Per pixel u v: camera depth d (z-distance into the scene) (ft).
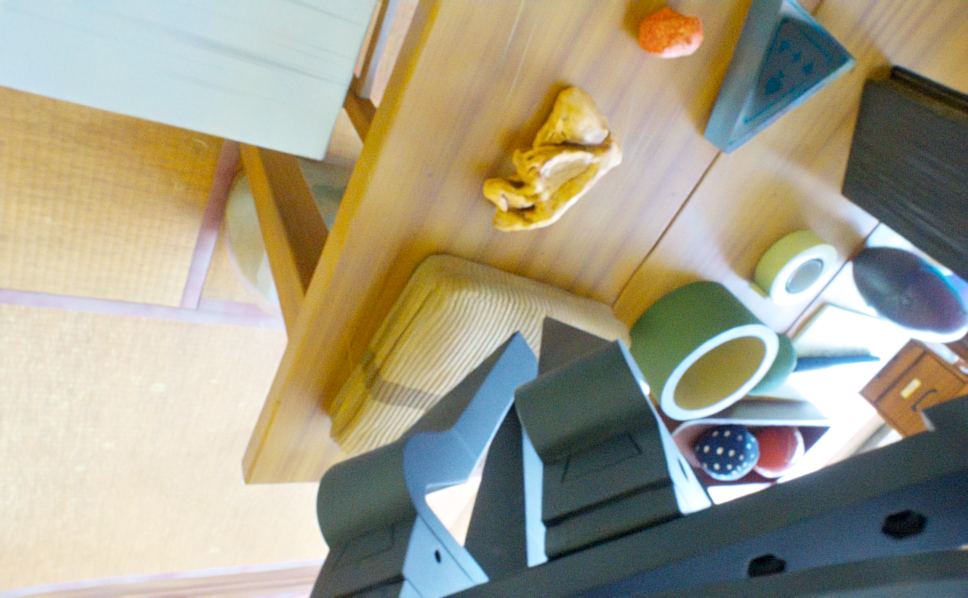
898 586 0.175
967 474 0.213
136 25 0.838
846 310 1.839
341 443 1.266
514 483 0.478
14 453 3.965
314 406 1.310
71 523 4.531
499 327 1.172
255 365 4.221
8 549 4.468
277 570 5.857
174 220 3.387
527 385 0.347
